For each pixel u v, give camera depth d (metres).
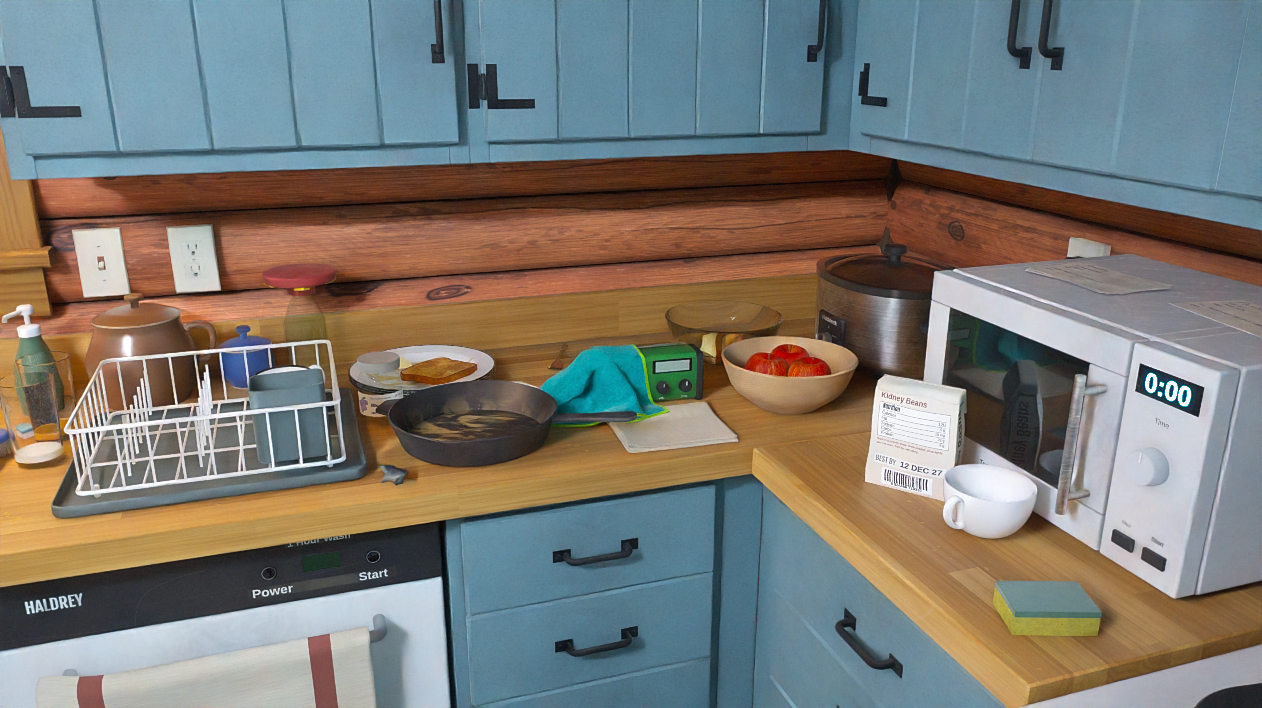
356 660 1.370
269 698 1.342
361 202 1.843
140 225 1.726
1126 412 1.102
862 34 1.693
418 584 1.428
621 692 1.580
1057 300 1.247
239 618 1.352
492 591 1.446
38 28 1.297
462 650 1.483
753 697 1.702
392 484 1.368
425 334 1.911
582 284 2.022
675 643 1.587
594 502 1.466
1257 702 0.883
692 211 2.057
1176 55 1.081
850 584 1.300
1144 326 1.135
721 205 2.078
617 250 2.031
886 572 1.168
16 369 1.600
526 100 1.536
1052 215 1.773
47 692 1.250
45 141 1.338
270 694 1.341
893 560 1.173
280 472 1.397
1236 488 1.043
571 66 1.545
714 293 2.096
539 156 1.592
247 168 1.451
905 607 1.136
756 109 1.671
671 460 1.454
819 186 2.161
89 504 1.268
